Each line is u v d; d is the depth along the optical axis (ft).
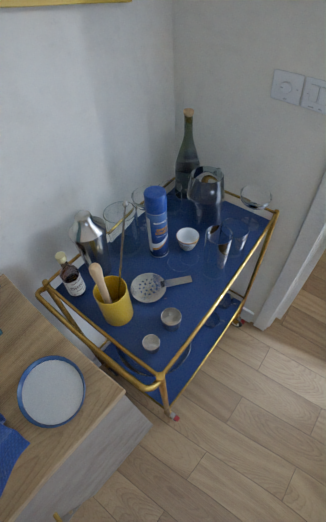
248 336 4.548
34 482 1.025
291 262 3.183
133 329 2.040
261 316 4.342
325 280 5.235
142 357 1.889
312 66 1.678
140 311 2.144
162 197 1.991
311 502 2.759
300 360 4.167
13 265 2.065
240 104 2.332
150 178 3.140
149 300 2.163
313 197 2.488
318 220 2.561
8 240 1.921
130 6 1.663
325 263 5.537
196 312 2.120
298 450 3.203
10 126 1.500
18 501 0.972
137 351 1.921
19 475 1.041
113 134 2.319
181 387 3.330
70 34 1.454
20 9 1.160
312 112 1.940
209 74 2.291
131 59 1.991
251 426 3.534
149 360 1.873
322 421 3.436
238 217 2.845
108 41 1.713
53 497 1.306
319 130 2.007
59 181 2.088
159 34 2.053
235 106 2.380
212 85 2.362
